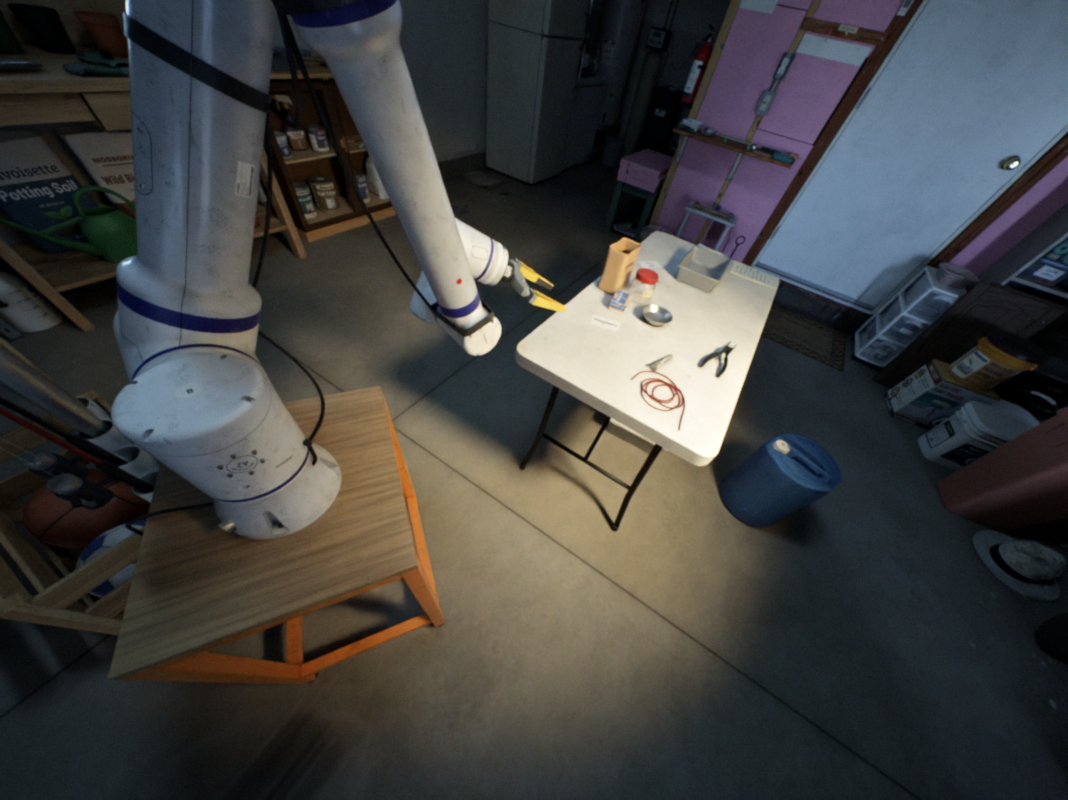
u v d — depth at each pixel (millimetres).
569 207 3656
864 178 2257
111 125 1458
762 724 1119
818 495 1301
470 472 1531
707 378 1014
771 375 2310
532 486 1532
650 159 3019
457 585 1241
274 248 2390
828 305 2765
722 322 1224
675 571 1388
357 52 358
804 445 1409
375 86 387
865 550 1577
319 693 1012
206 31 364
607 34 4195
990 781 1117
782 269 2784
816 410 2149
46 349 1612
